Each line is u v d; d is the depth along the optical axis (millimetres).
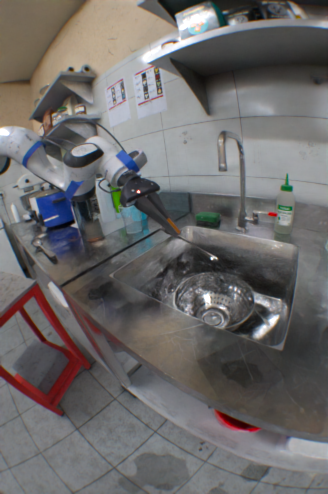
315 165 479
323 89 317
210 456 421
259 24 192
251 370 204
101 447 494
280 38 216
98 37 731
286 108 454
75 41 848
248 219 603
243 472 291
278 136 528
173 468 387
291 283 463
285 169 567
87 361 943
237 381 195
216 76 548
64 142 1508
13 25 460
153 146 919
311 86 343
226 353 242
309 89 355
